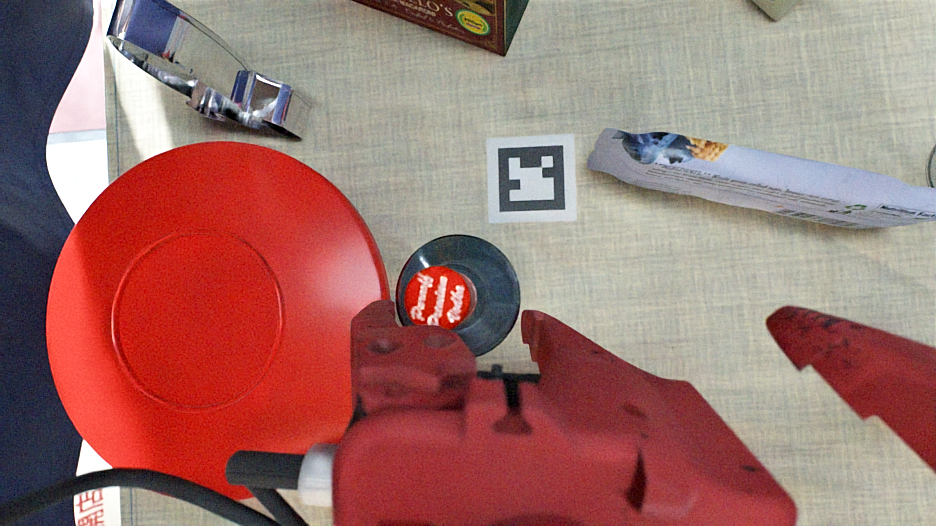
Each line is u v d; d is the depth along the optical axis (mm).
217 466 168
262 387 165
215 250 170
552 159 251
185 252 171
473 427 57
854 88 239
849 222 212
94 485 80
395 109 261
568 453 58
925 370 63
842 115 238
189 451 169
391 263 256
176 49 184
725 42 246
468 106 257
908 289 231
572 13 255
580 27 254
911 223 216
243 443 167
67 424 257
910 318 230
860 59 239
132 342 171
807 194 190
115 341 169
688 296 240
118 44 185
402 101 261
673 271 242
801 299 235
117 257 174
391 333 86
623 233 245
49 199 269
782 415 233
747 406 235
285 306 166
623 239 245
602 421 61
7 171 253
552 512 61
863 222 207
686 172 196
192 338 169
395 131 260
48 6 255
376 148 261
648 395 77
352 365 104
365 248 170
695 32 248
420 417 59
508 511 61
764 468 67
